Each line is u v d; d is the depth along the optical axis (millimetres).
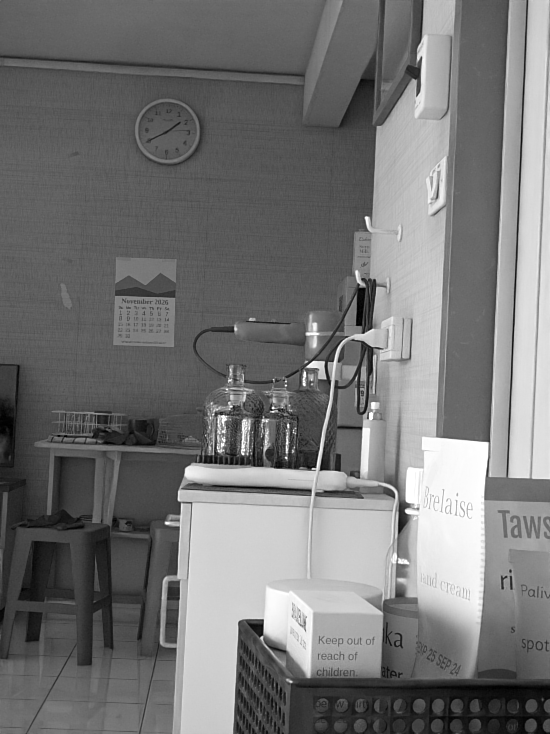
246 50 4788
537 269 1553
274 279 5068
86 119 5049
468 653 455
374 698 435
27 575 4974
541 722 447
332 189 5093
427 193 1900
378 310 2401
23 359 5003
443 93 1751
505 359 1649
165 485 4988
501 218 1656
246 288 5060
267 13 4326
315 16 4332
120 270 5035
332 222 5088
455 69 1689
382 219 2411
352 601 465
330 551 1904
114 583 4964
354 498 1907
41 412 4999
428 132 1920
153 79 5069
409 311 2017
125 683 3723
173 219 5054
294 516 1903
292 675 435
